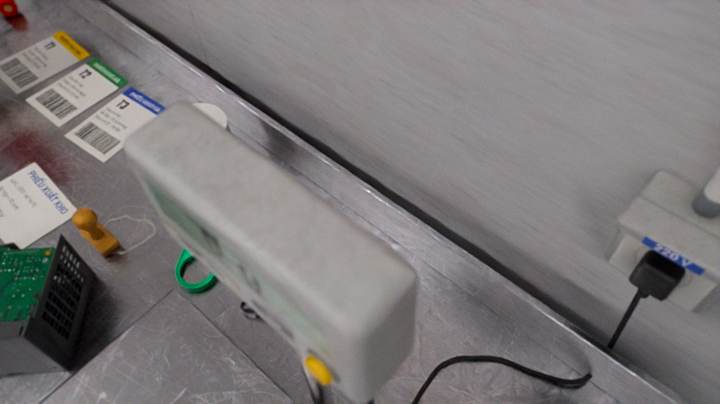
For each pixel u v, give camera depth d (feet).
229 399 2.210
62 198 3.114
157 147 1.263
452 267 2.623
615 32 1.651
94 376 2.290
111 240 2.883
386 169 3.027
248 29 3.095
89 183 3.172
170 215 1.372
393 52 2.373
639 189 1.953
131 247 2.921
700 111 1.633
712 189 1.642
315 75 2.917
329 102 2.992
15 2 4.038
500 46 1.965
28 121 3.464
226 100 3.208
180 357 2.315
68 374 2.559
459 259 2.530
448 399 2.415
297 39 2.819
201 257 1.448
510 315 2.537
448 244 2.538
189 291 2.756
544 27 1.799
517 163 2.283
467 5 1.951
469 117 2.304
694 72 1.575
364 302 1.026
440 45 2.159
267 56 3.140
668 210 1.738
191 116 1.313
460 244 2.996
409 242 2.763
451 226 2.941
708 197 1.664
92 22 3.944
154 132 1.289
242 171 1.213
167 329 2.387
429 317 2.626
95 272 2.847
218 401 2.208
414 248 2.767
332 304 1.028
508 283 2.417
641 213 1.724
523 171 2.290
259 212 1.150
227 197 1.175
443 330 2.588
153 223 2.999
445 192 2.775
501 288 2.440
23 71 3.712
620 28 1.634
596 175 2.042
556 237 2.416
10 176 3.218
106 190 3.139
